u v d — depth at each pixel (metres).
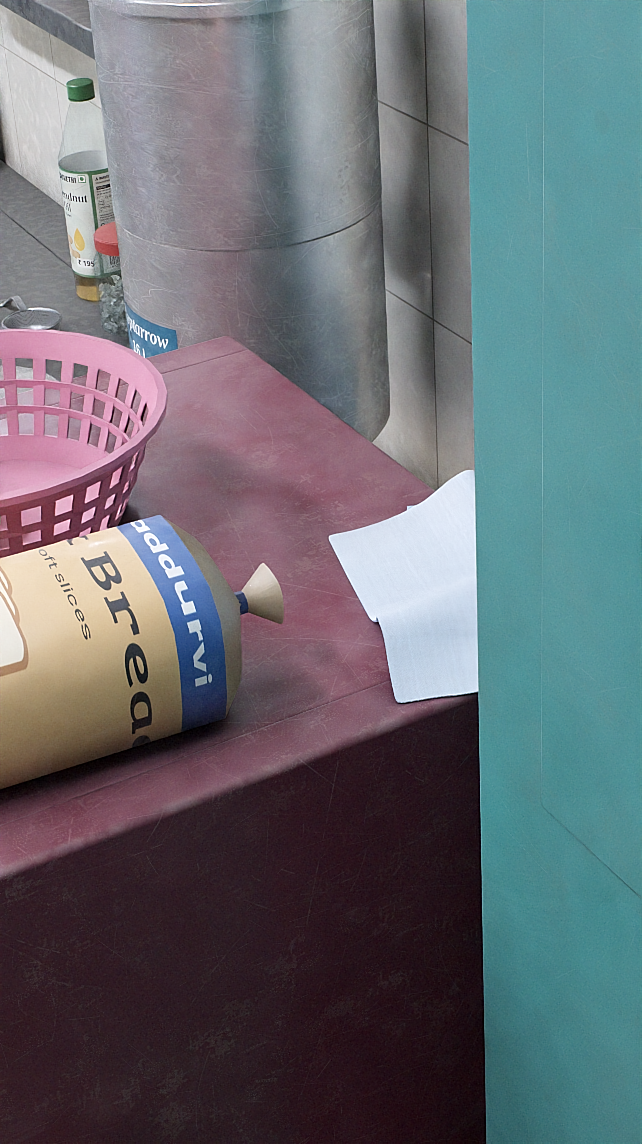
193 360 1.528
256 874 1.096
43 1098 1.091
